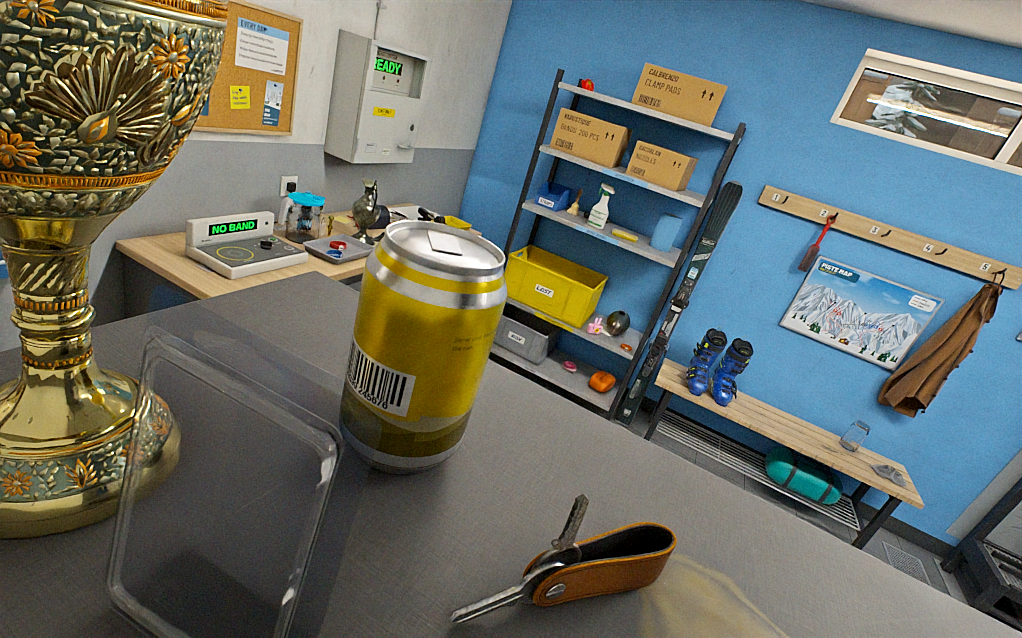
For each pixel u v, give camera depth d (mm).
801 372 2937
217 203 1871
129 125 134
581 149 2785
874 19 2382
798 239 2761
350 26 2071
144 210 1646
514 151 3326
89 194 143
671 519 272
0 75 110
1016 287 2394
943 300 2542
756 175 2765
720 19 2642
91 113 125
